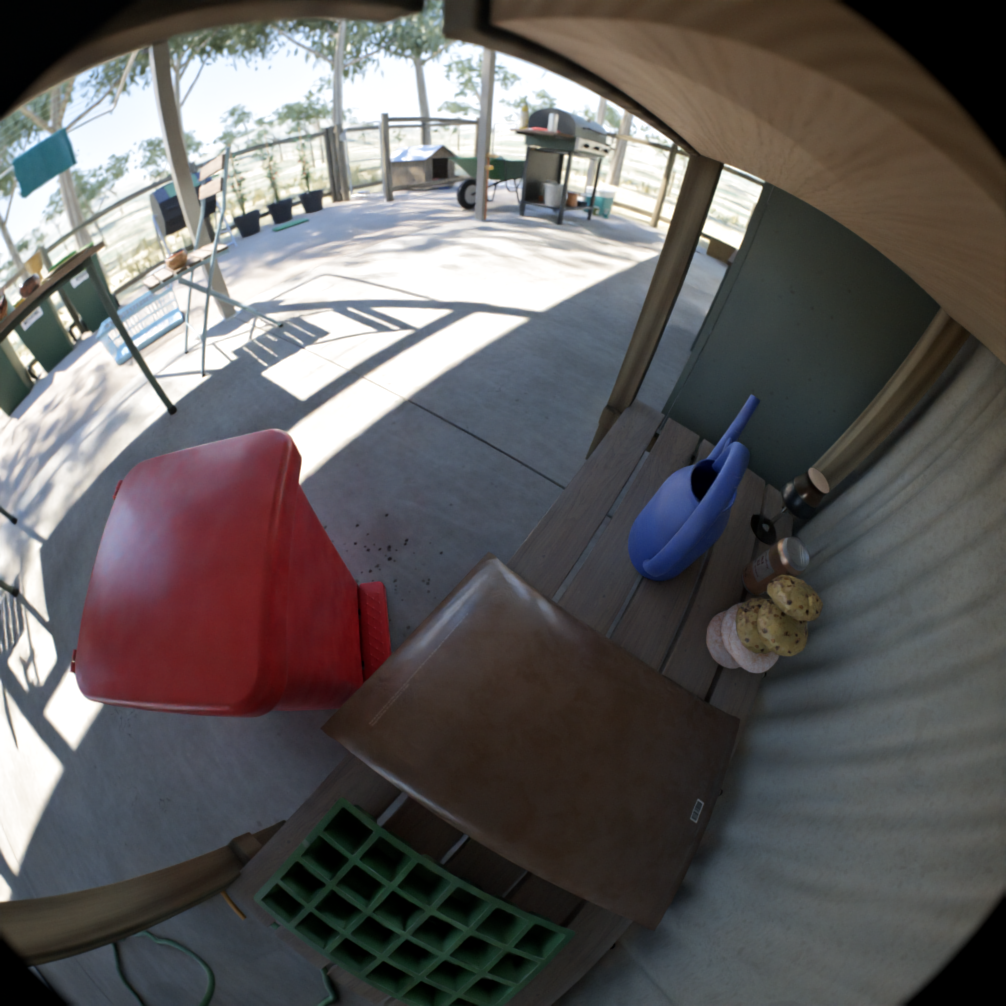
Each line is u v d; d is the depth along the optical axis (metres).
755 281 0.466
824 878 0.122
